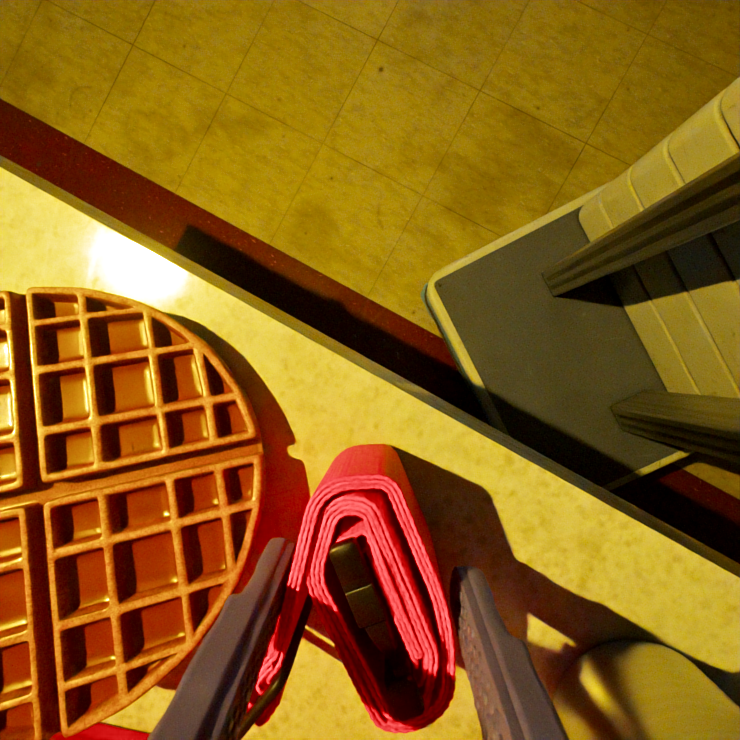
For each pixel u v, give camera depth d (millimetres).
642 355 740
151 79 1036
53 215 191
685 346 637
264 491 167
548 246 751
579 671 168
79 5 1048
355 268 1001
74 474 151
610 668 160
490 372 761
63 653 140
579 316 748
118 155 1045
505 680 99
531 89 964
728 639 170
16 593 145
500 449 176
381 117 992
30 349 164
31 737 135
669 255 582
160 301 187
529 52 963
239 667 93
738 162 328
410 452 179
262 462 166
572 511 174
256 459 164
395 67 988
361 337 1002
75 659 144
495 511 177
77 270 190
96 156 1049
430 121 983
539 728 87
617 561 173
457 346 768
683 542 184
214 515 157
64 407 160
